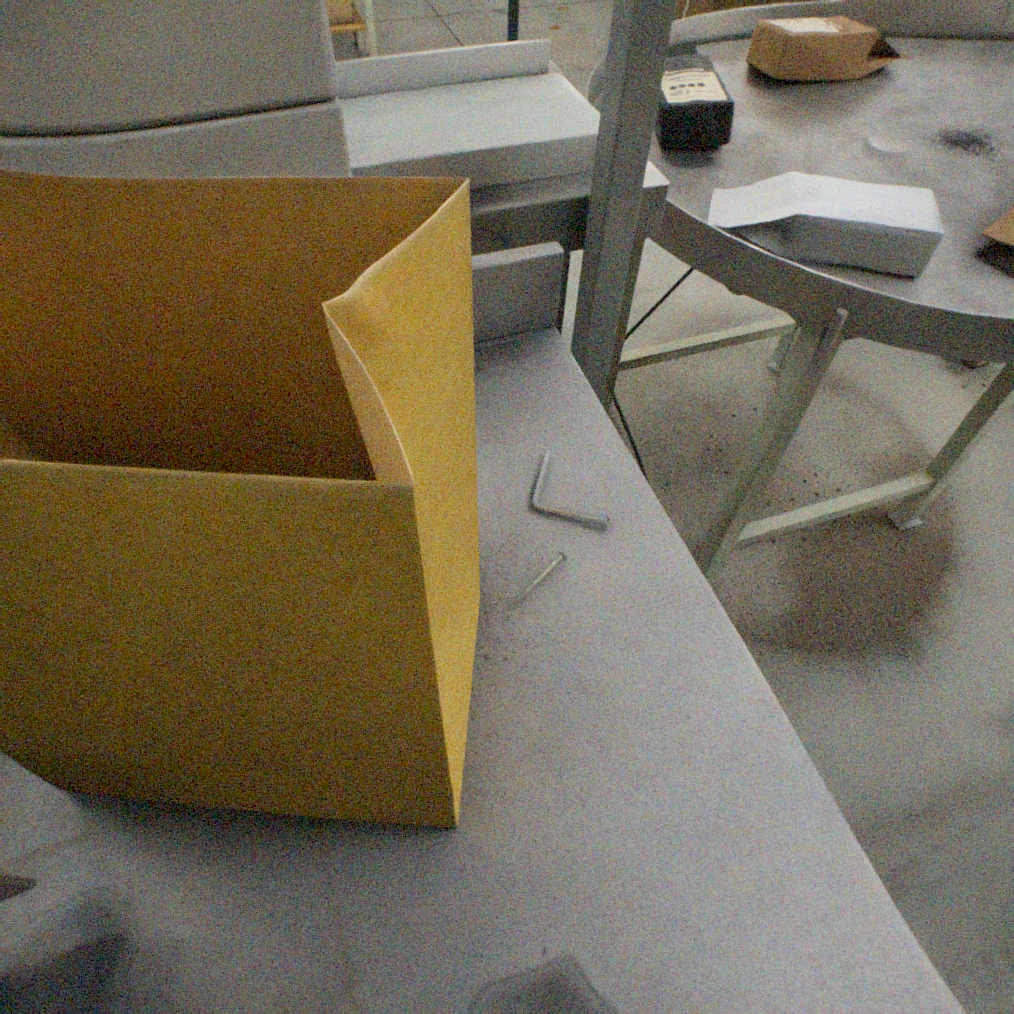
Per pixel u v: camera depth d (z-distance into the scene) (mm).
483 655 398
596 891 328
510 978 305
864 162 991
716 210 840
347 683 206
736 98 1106
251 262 223
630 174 595
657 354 1583
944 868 1109
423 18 3264
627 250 660
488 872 332
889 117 1083
